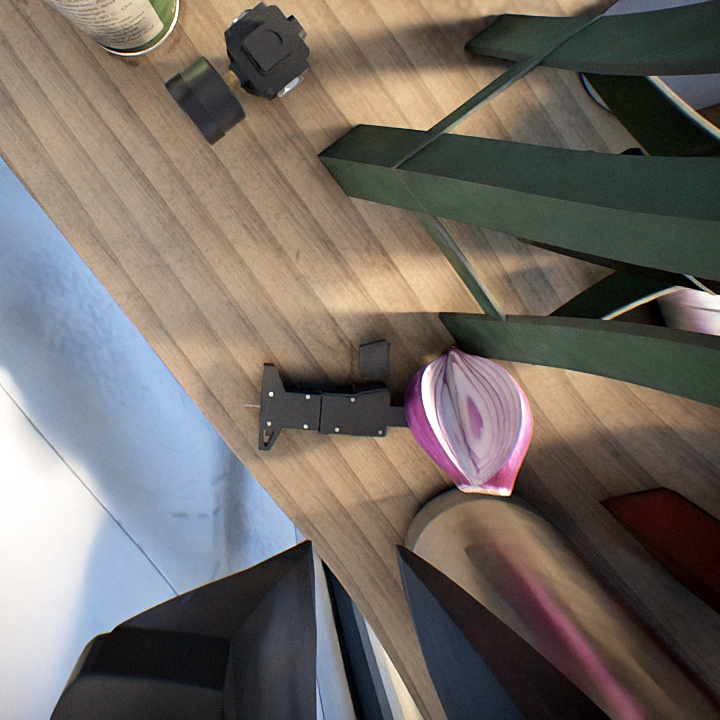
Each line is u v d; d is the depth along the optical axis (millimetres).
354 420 290
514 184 157
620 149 278
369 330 299
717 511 298
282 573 102
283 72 218
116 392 510
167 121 293
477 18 275
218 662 70
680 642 307
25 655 269
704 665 307
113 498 395
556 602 240
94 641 77
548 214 147
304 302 300
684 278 151
